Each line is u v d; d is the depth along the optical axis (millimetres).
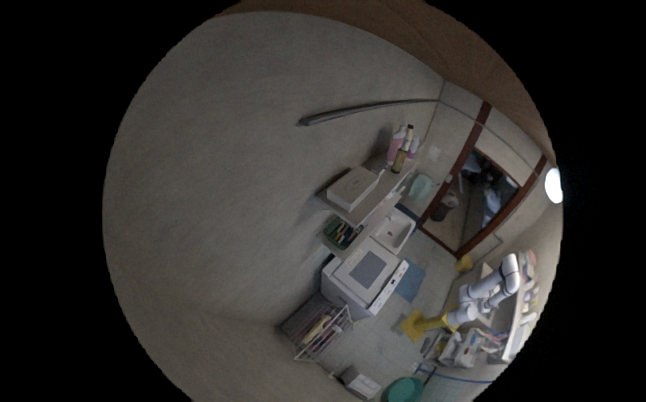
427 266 2390
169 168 204
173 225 264
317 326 1130
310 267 1213
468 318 928
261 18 133
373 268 1331
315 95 378
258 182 422
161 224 234
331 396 677
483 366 646
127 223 149
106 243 88
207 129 232
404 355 1542
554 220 594
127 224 149
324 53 294
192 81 146
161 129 152
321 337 1672
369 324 1835
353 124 591
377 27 235
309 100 376
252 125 307
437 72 846
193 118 195
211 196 323
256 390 302
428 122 1603
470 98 1132
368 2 99
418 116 1169
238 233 462
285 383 503
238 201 401
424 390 1070
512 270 610
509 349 428
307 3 115
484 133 1247
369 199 690
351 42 309
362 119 613
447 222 3020
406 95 770
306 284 1424
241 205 416
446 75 775
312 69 311
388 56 446
